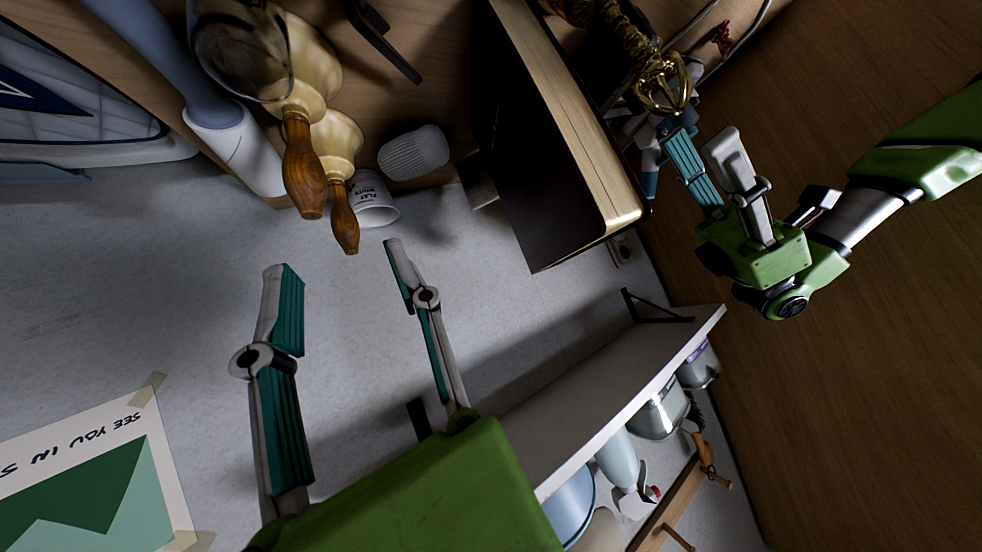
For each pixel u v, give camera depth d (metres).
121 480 0.186
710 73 0.363
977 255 0.211
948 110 0.154
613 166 0.146
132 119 0.173
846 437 0.339
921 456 0.273
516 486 0.069
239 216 0.292
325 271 0.320
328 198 0.329
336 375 0.290
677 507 0.419
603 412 0.269
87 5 0.085
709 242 0.253
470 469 0.070
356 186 0.289
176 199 0.265
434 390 0.332
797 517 0.429
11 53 0.128
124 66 0.117
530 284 0.450
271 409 0.079
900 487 0.296
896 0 0.208
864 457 0.322
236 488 0.218
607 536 0.306
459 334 0.370
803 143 0.308
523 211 0.236
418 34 0.178
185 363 0.230
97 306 0.210
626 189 0.143
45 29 0.100
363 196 0.285
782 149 0.333
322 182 0.141
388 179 0.346
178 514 0.194
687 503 0.432
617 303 0.530
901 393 0.276
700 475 0.467
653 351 0.364
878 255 0.270
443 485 0.066
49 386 0.186
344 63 0.176
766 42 0.304
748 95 0.348
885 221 0.257
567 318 0.462
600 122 0.150
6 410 0.176
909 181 0.168
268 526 0.059
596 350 0.468
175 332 0.233
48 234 0.210
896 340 0.271
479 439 0.076
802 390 0.387
